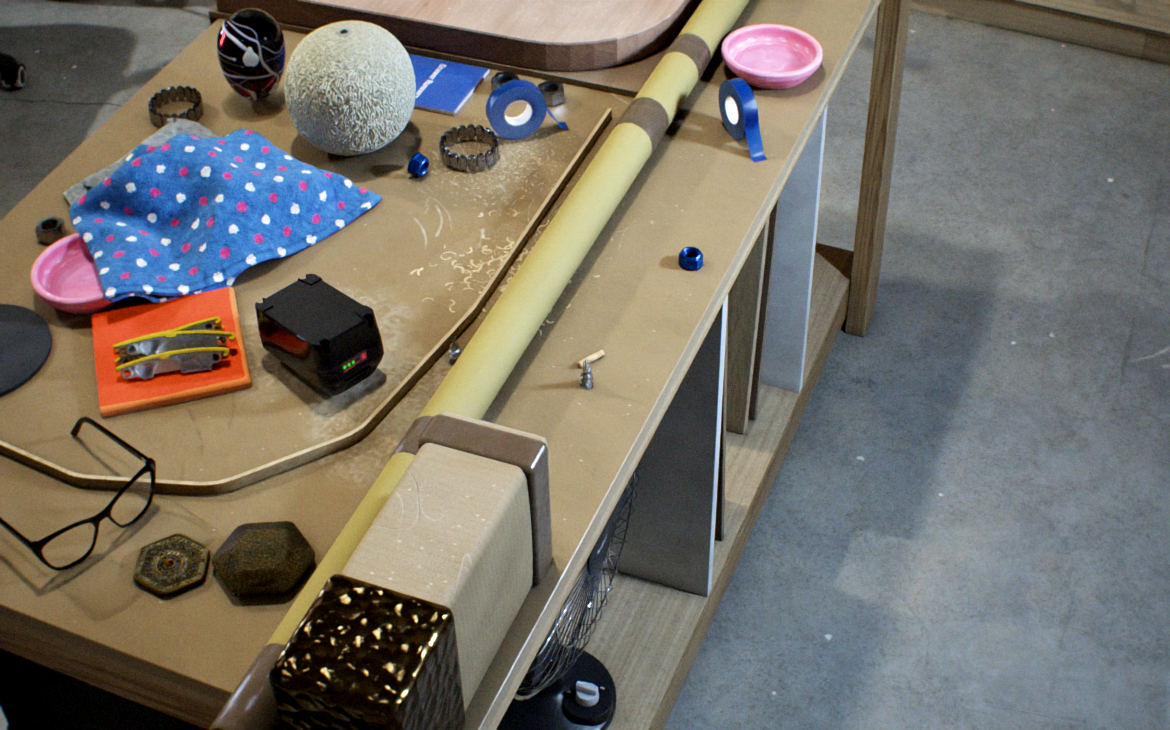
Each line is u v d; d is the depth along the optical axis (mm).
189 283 1671
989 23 3858
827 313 2872
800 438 2814
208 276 1677
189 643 1342
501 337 1550
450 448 1307
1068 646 2462
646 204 1787
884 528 2655
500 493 1270
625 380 1576
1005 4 3809
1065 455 2771
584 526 1436
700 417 2170
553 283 1625
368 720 1124
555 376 1581
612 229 1754
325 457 1504
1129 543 2616
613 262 1712
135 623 1358
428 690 1168
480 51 1994
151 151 1779
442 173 1837
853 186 3364
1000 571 2580
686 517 2304
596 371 1586
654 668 2301
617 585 2417
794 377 2701
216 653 1334
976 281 3127
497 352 1538
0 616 1392
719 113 1921
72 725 1768
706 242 1735
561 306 1659
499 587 1280
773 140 1877
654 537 2357
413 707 1145
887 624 2505
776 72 1971
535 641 1370
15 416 1551
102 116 3623
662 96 1860
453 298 1672
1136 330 3014
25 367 1597
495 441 1310
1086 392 2889
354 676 1136
